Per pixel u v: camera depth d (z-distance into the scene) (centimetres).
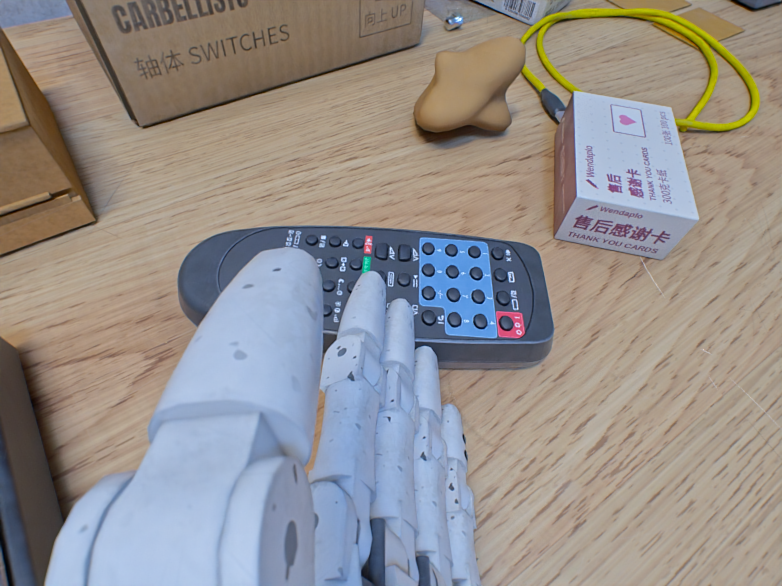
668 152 23.9
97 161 25.8
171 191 24.8
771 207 26.6
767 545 16.2
